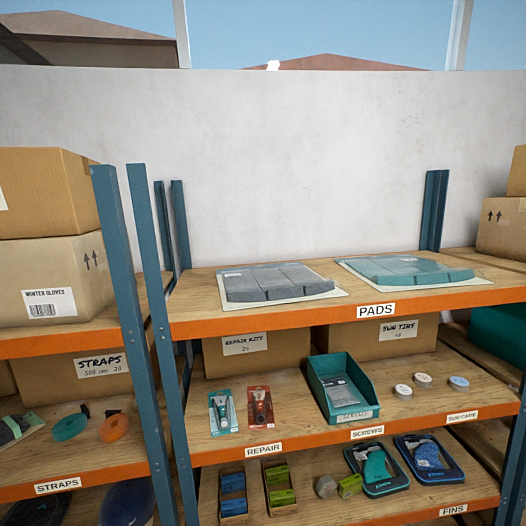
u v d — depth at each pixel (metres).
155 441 0.680
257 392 0.900
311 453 1.101
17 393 0.975
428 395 0.869
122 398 0.922
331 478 0.936
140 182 0.527
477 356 1.057
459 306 0.708
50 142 0.921
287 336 1.009
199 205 1.041
